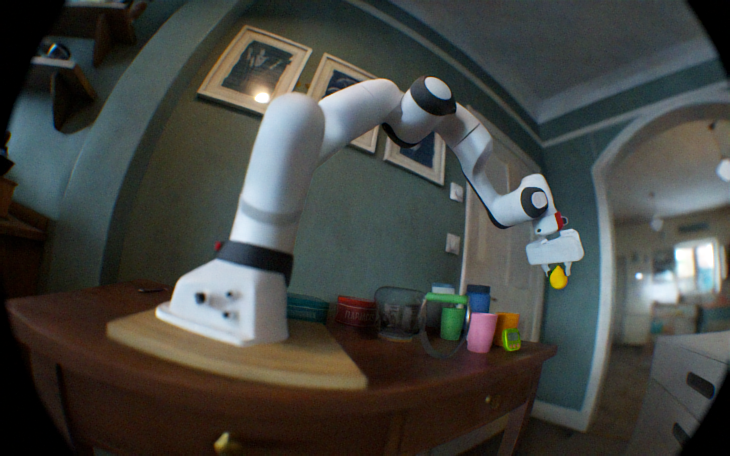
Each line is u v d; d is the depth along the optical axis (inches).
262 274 12.85
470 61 61.24
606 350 43.02
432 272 40.50
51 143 12.21
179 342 7.90
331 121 17.62
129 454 4.03
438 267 41.35
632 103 46.00
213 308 11.23
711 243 79.03
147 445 4.82
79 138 15.21
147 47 17.23
